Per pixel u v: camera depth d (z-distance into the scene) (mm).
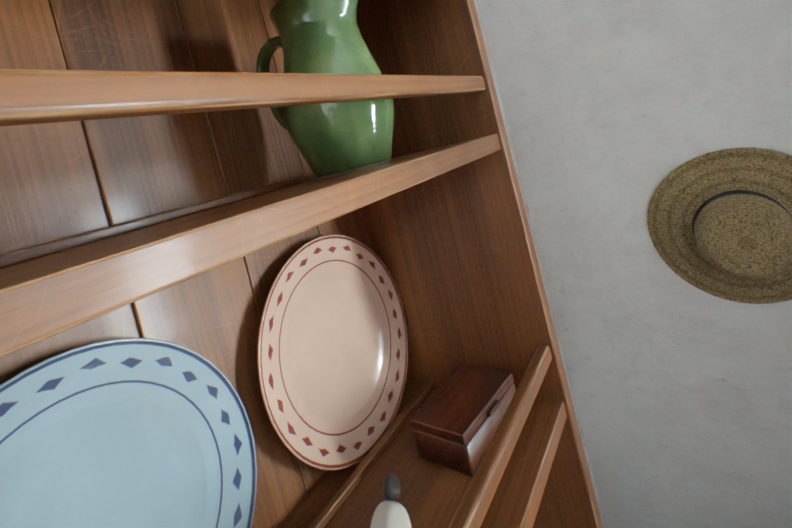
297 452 436
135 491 333
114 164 378
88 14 385
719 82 1001
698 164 1034
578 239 1234
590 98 1157
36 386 296
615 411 1256
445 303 589
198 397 380
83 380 319
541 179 1264
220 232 194
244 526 378
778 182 954
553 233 1271
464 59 517
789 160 944
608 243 1191
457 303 578
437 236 578
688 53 1024
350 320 559
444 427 454
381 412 547
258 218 212
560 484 538
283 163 536
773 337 1023
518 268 522
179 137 432
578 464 521
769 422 1055
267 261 489
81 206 352
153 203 399
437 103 546
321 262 536
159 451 353
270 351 445
